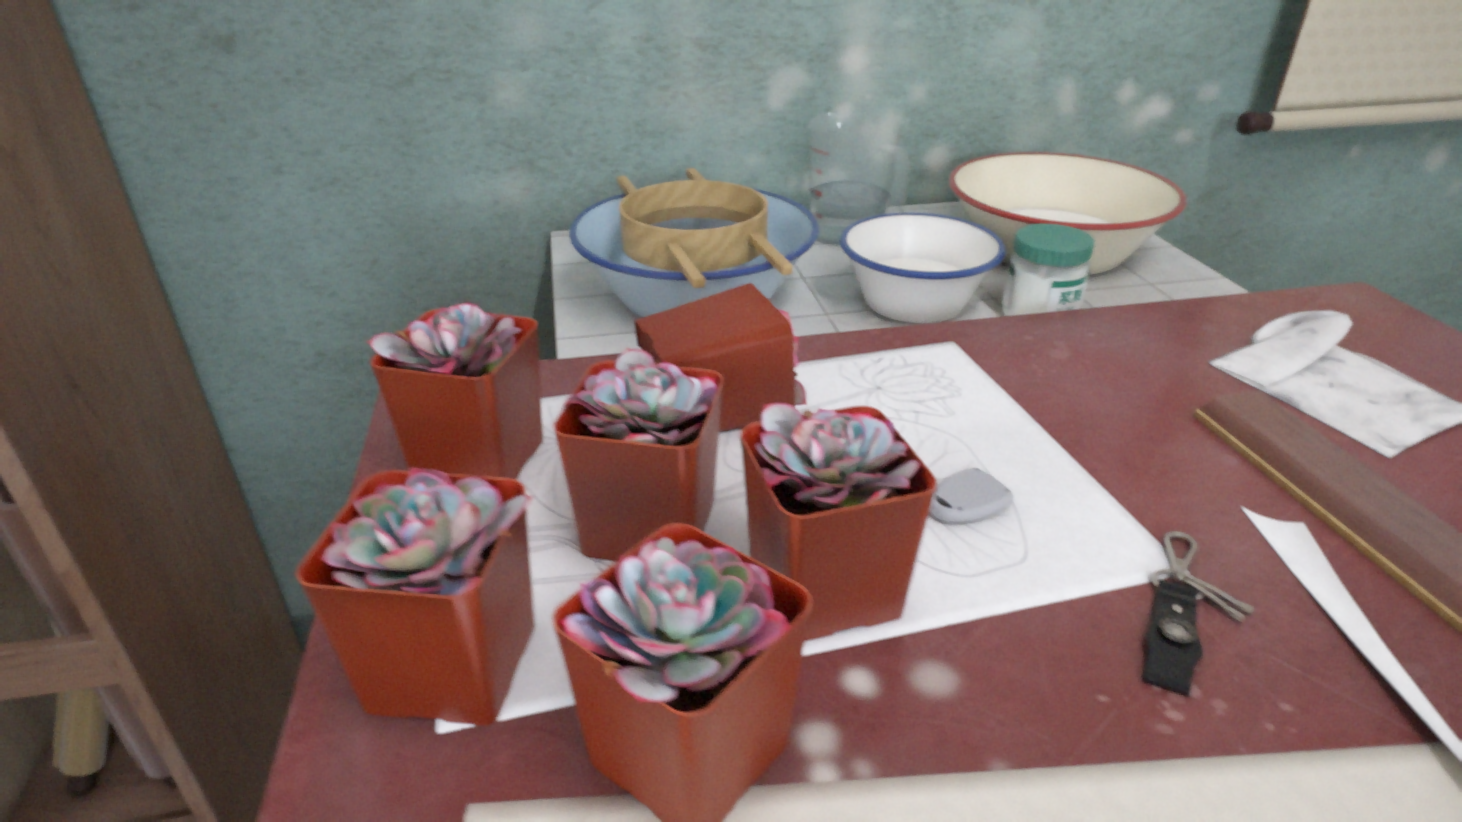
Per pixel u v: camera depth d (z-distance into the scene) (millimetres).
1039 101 1232
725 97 1147
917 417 702
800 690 475
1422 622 513
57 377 885
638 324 676
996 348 799
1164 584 532
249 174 1089
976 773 431
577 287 1036
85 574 896
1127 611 522
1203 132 1306
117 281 1020
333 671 488
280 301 1181
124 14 975
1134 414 704
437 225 1166
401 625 413
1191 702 466
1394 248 1493
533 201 1173
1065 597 532
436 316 604
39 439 845
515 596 465
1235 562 557
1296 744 444
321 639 508
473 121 1105
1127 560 559
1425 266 1527
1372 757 437
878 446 492
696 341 645
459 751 444
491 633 431
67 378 902
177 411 1134
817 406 717
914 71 1176
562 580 547
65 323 908
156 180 1072
